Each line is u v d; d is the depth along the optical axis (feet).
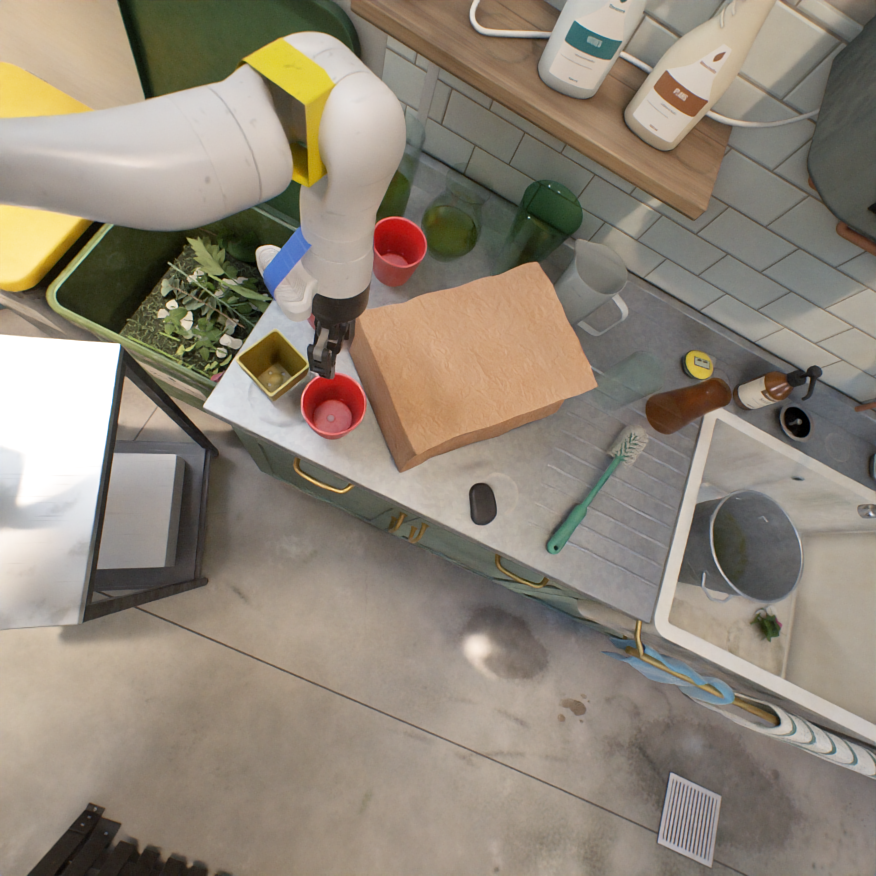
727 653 3.040
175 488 4.516
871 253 2.504
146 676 4.712
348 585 5.382
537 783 5.356
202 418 5.436
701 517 3.307
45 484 2.381
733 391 3.583
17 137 0.775
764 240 2.750
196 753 4.661
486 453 2.986
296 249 1.455
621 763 5.638
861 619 3.790
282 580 5.227
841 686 3.705
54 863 3.740
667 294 3.377
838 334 3.114
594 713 5.704
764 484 4.038
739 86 2.174
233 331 4.289
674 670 3.099
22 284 3.388
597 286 3.488
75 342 2.575
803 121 2.198
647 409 3.369
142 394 5.341
